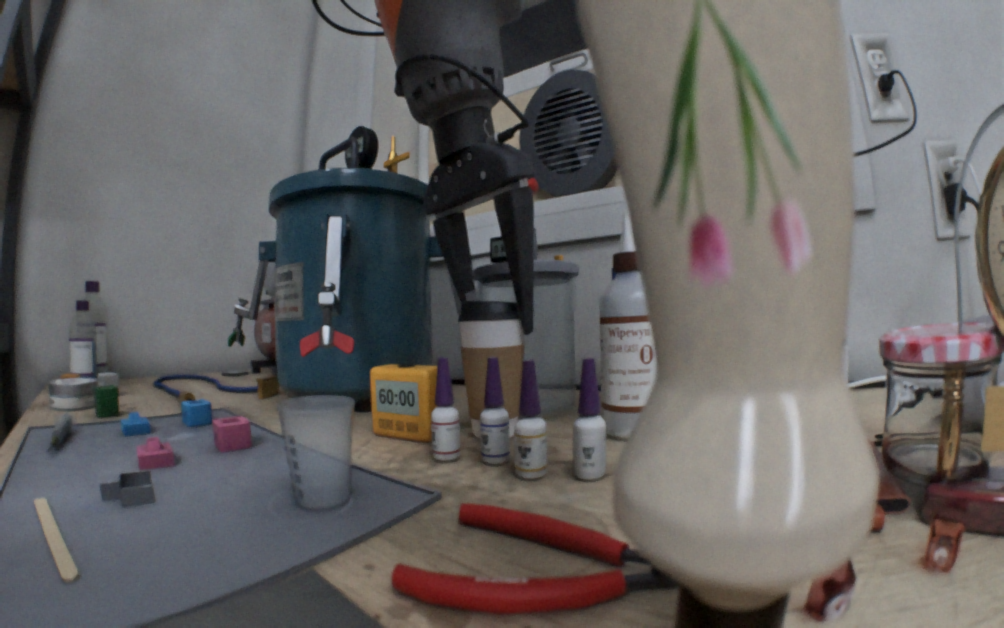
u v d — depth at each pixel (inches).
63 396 12.09
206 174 32.37
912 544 3.80
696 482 2.48
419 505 8.72
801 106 2.12
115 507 5.97
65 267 19.90
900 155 13.45
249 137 36.51
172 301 29.31
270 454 11.67
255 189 37.39
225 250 34.39
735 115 2.32
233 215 35.17
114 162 23.77
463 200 14.71
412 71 12.96
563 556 6.68
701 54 2.38
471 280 16.35
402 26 12.59
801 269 2.26
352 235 18.57
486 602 5.12
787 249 2.27
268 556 6.02
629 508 2.96
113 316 24.03
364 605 5.25
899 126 13.34
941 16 10.52
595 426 10.08
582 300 23.85
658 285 3.11
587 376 10.36
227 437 11.42
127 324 25.22
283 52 39.56
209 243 32.84
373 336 18.85
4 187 13.89
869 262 14.79
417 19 12.27
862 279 15.03
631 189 3.30
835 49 2.10
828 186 2.17
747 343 2.47
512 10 13.57
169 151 28.71
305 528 7.29
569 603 5.06
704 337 2.71
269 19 37.46
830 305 2.27
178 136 29.43
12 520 3.35
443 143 13.83
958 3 9.44
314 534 7.10
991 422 3.17
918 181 12.86
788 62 2.10
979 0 8.18
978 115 9.81
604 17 3.05
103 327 20.85
